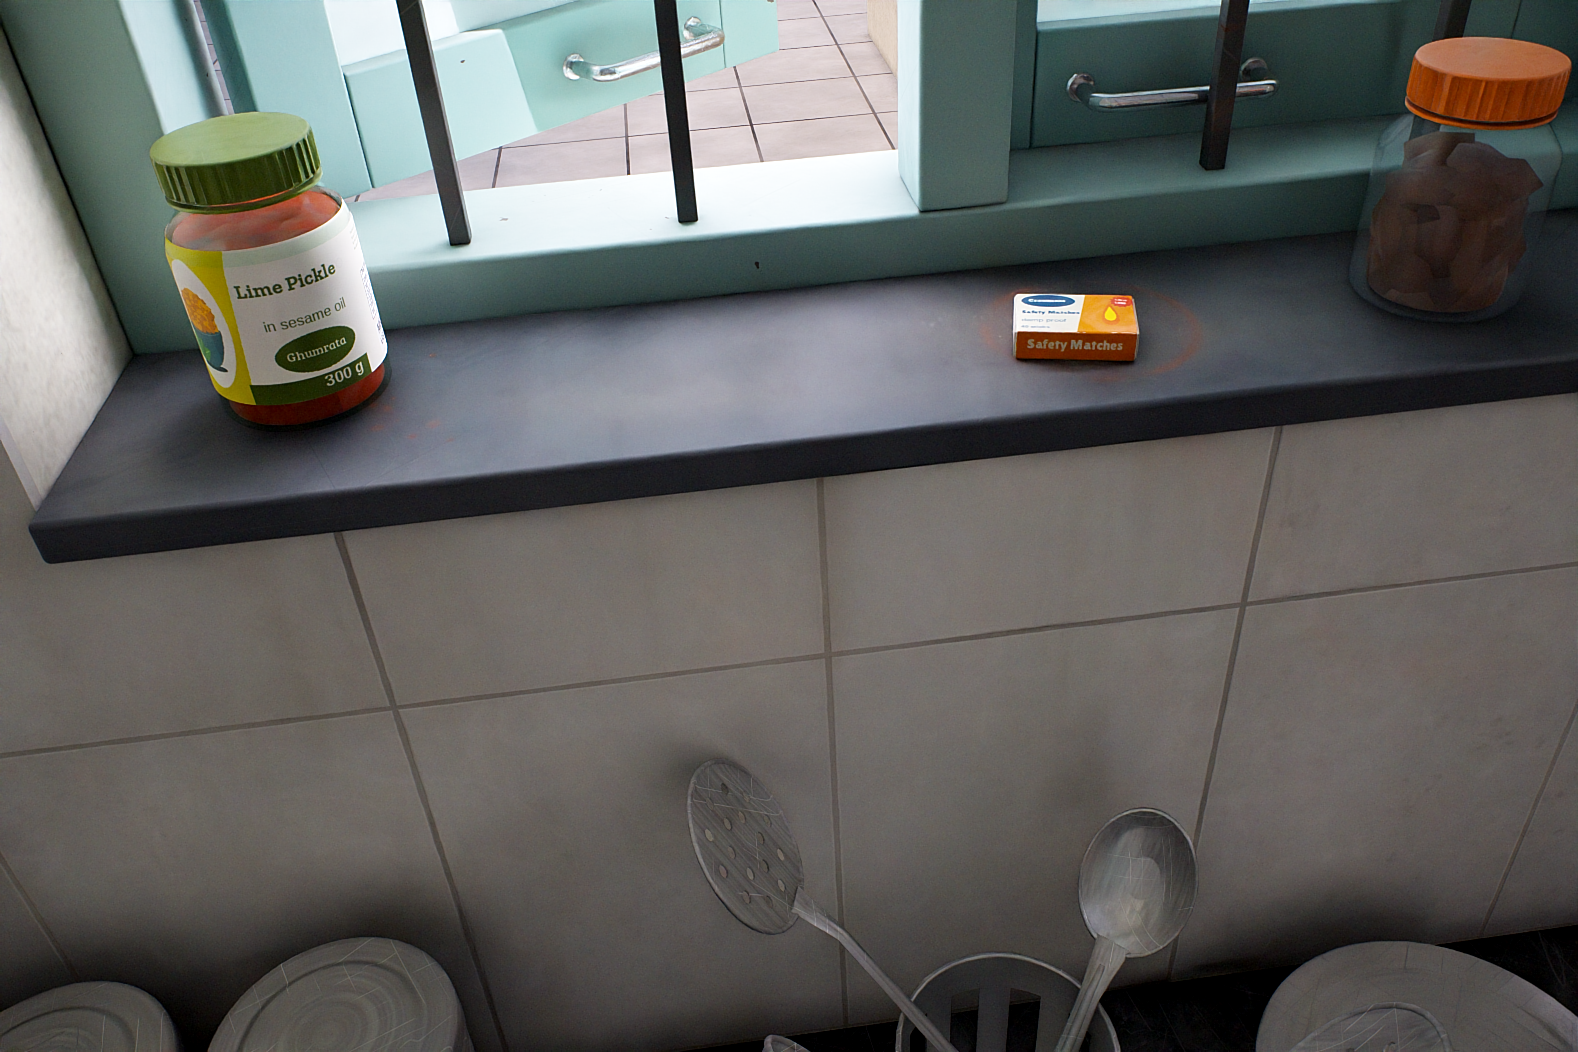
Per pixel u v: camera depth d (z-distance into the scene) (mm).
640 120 4724
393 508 505
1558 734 694
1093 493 561
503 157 4483
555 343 589
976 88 580
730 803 603
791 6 5909
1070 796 675
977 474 547
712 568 559
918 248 622
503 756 609
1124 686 632
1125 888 632
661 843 658
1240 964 785
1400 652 642
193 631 545
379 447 523
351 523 507
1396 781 701
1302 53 650
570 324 604
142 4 539
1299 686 648
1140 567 589
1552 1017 685
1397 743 682
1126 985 784
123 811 601
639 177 670
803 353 568
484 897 666
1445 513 592
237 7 585
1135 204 623
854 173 659
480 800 625
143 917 644
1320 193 631
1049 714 638
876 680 610
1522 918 793
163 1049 596
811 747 631
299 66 615
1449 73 510
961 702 625
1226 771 679
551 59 712
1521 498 592
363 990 612
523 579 550
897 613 587
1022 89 645
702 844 568
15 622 532
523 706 593
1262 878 737
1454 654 648
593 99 742
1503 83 501
